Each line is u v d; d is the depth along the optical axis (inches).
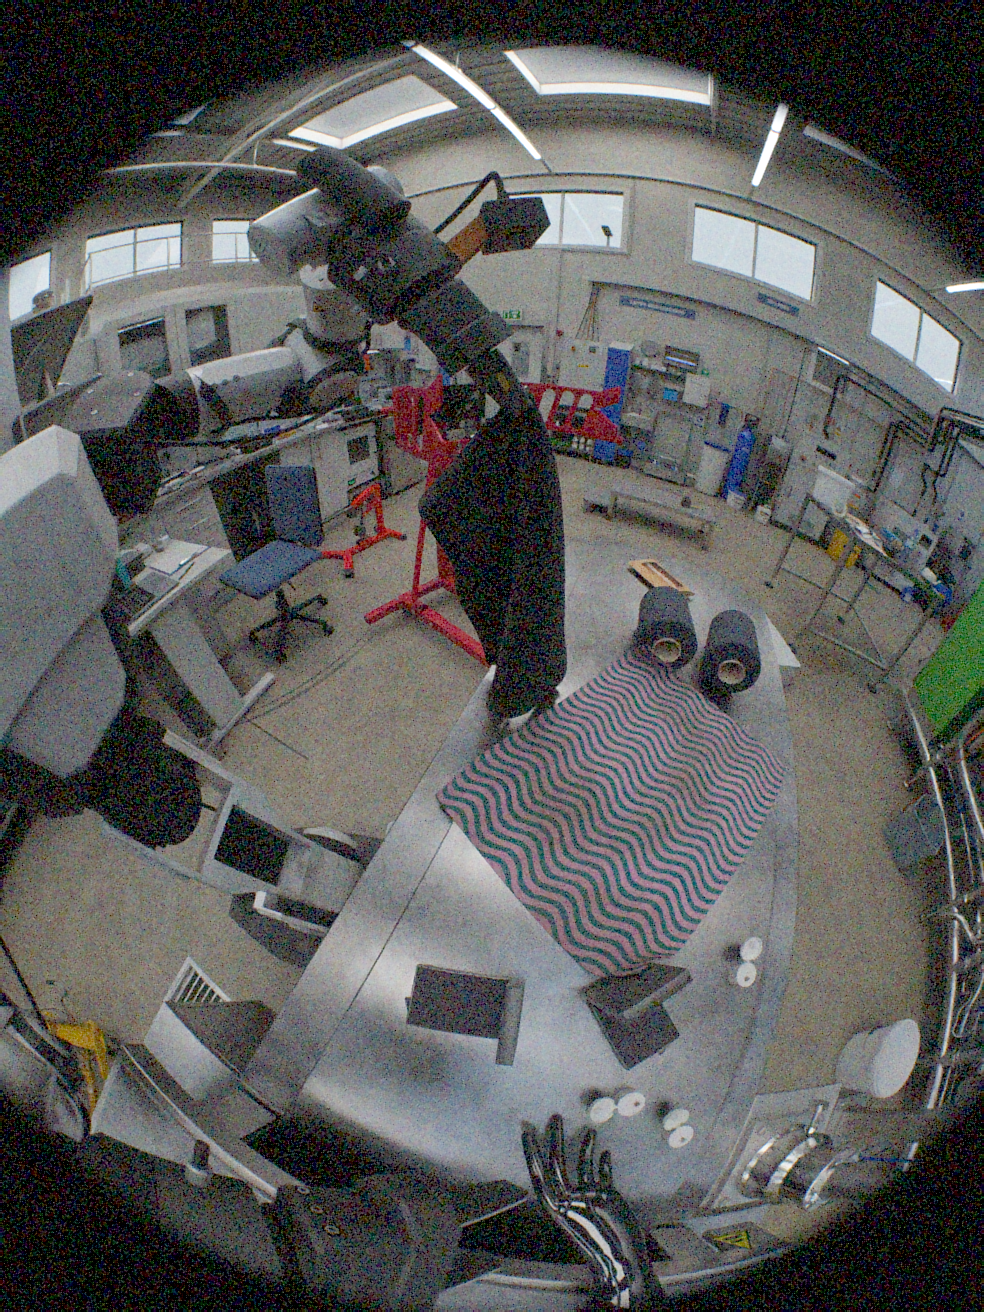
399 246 4.76
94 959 22.13
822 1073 15.81
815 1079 15.59
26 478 2.81
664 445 173.76
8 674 3.50
